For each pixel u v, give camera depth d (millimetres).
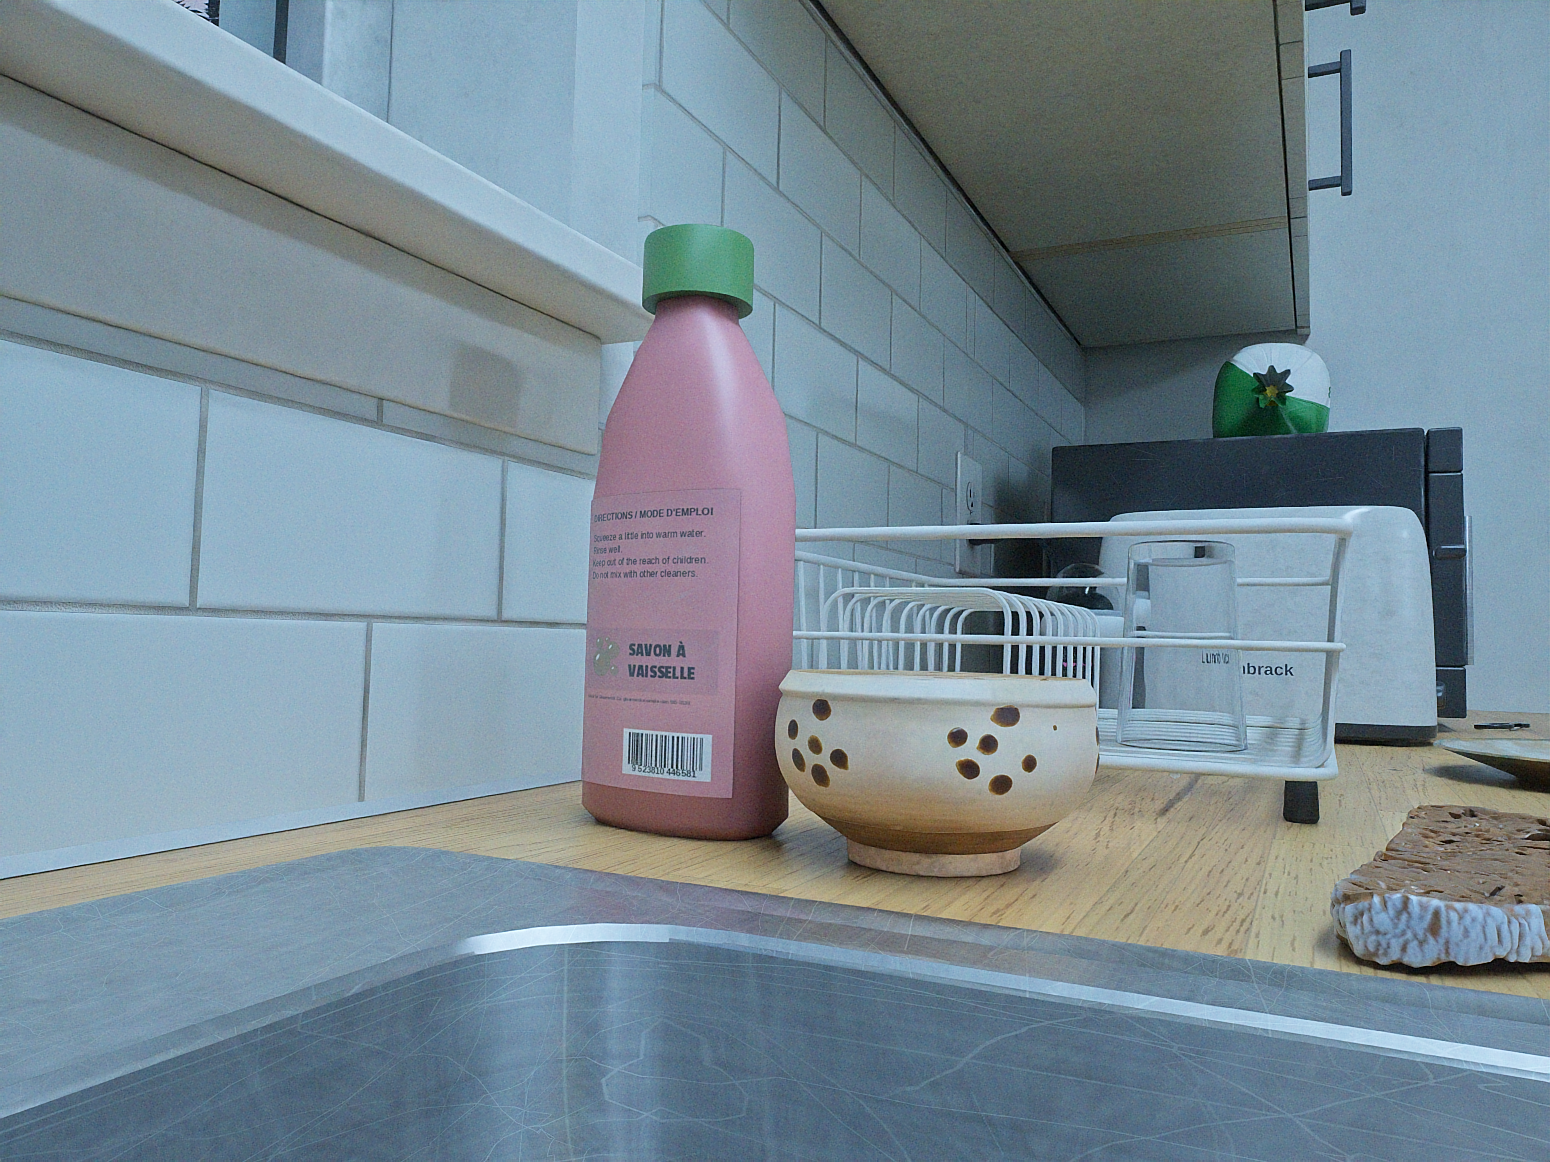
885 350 940
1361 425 1584
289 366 390
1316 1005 216
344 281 412
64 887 297
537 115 570
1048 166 1075
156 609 349
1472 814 388
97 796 332
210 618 366
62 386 323
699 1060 256
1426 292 1559
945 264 1094
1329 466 1091
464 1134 241
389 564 436
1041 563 1468
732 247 416
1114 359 1740
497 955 251
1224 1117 209
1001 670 1280
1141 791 553
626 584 409
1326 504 1090
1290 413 1201
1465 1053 196
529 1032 253
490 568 490
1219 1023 212
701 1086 255
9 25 281
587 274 477
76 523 326
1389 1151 197
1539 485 1486
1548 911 250
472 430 480
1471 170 1546
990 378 1243
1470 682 1505
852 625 870
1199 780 607
